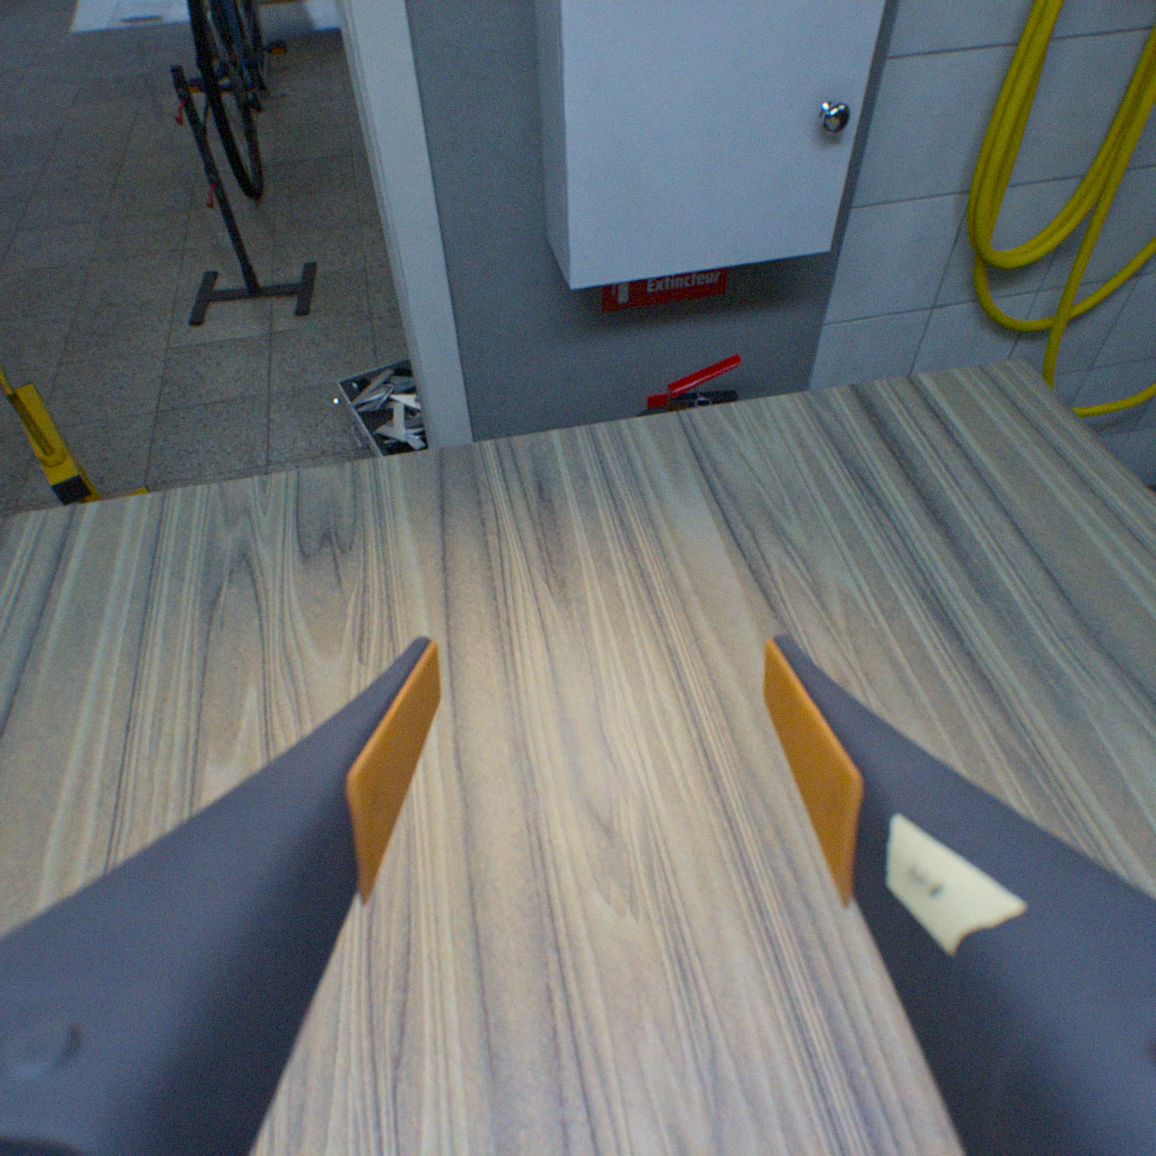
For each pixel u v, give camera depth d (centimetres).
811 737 12.0
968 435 88.2
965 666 69.2
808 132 97.4
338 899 9.8
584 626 72.8
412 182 104.8
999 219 130.0
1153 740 64.4
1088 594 73.9
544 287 121.5
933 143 117.7
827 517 80.8
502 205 110.9
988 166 114.0
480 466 86.8
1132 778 62.4
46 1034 6.1
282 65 391.0
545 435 89.8
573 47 85.0
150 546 80.4
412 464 87.2
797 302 133.9
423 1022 52.7
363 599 75.4
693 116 93.0
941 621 72.3
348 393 216.9
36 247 283.9
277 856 8.6
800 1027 52.0
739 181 100.0
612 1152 48.0
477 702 68.0
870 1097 49.5
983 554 77.2
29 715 68.2
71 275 270.9
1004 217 129.9
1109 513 80.3
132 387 230.2
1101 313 150.2
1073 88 116.4
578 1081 50.4
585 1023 52.4
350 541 80.2
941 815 9.0
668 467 86.0
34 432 151.1
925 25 105.4
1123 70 116.1
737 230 104.9
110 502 84.5
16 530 82.2
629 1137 48.5
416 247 111.3
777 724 14.3
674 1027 52.2
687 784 62.9
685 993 53.4
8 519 83.3
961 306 141.4
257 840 8.7
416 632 72.8
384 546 79.6
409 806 62.2
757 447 87.7
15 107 367.9
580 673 69.6
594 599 74.8
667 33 86.0
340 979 54.4
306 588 76.4
